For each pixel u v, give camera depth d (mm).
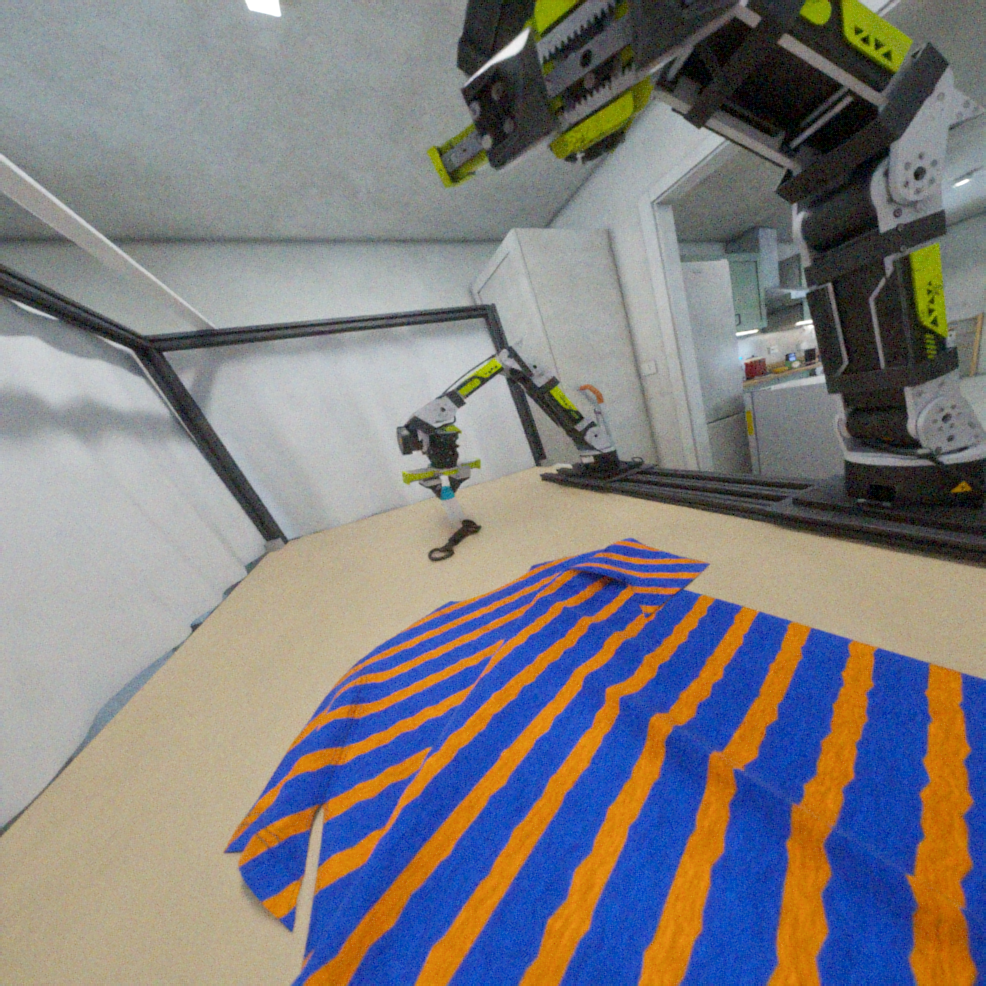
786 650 238
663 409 1736
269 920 159
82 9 657
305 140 1030
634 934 130
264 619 485
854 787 157
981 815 140
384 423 1027
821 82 228
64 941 169
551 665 271
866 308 277
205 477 786
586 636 294
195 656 425
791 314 2815
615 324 1639
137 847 207
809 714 193
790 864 138
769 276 2600
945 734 169
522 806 180
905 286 249
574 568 373
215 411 857
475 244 1822
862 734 178
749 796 157
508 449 1222
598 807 172
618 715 216
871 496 351
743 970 117
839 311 293
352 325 896
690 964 120
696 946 124
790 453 1759
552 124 154
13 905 191
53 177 967
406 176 1262
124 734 311
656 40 124
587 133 173
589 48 144
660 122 1189
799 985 112
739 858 143
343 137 1048
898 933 116
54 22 666
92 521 456
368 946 138
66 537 399
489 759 206
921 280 248
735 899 133
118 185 1036
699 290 1691
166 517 595
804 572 319
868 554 323
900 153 220
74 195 1036
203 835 205
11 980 159
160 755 276
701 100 236
